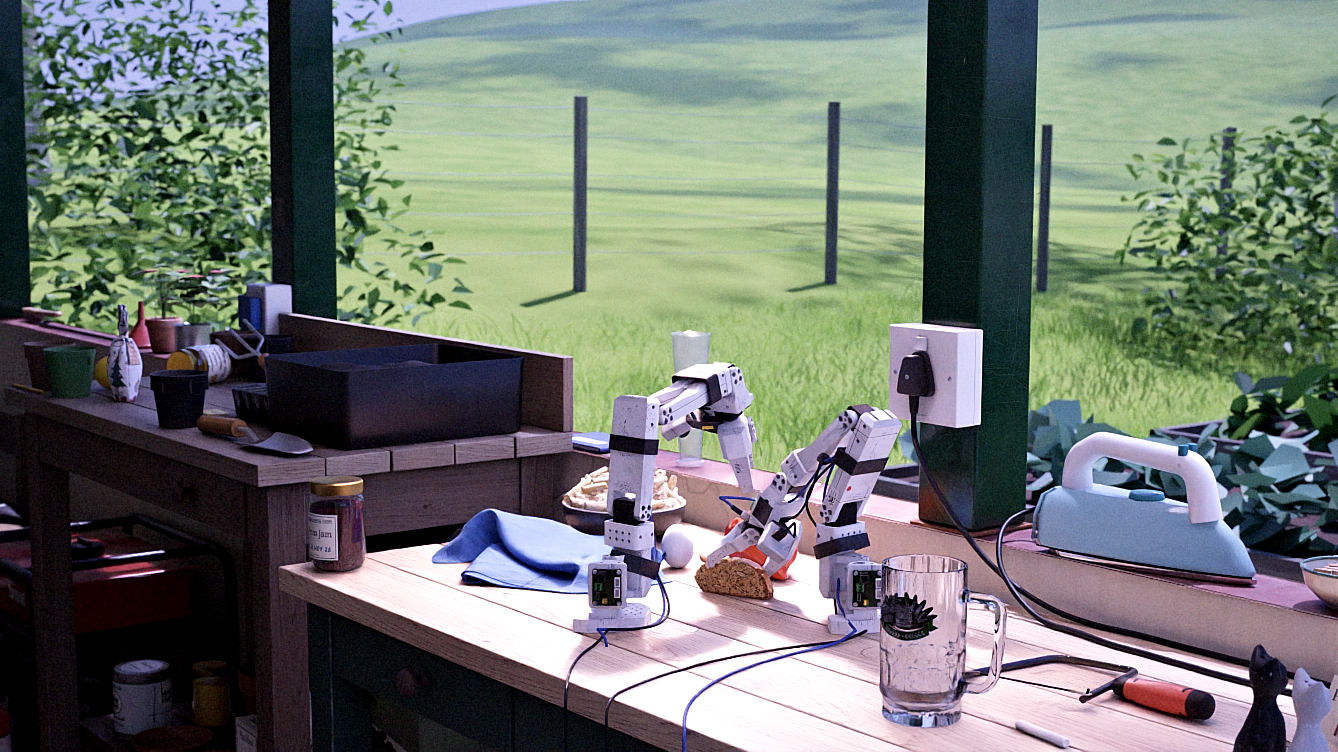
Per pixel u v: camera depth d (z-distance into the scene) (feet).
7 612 13.120
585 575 7.667
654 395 7.383
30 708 12.562
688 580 7.858
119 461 10.368
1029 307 7.722
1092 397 32.961
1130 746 5.664
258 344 11.640
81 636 13.565
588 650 6.728
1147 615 6.947
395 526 9.326
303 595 7.911
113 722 11.881
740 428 7.568
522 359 9.698
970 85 7.482
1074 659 6.553
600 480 8.590
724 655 6.690
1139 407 32.728
